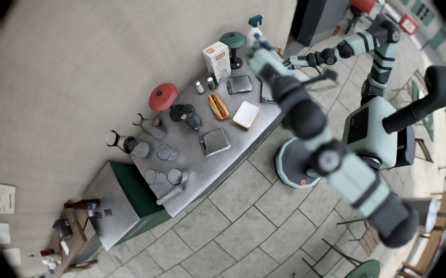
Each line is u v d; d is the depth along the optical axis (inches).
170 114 29.62
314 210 49.49
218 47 23.29
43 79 7.68
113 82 17.37
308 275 39.33
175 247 52.05
